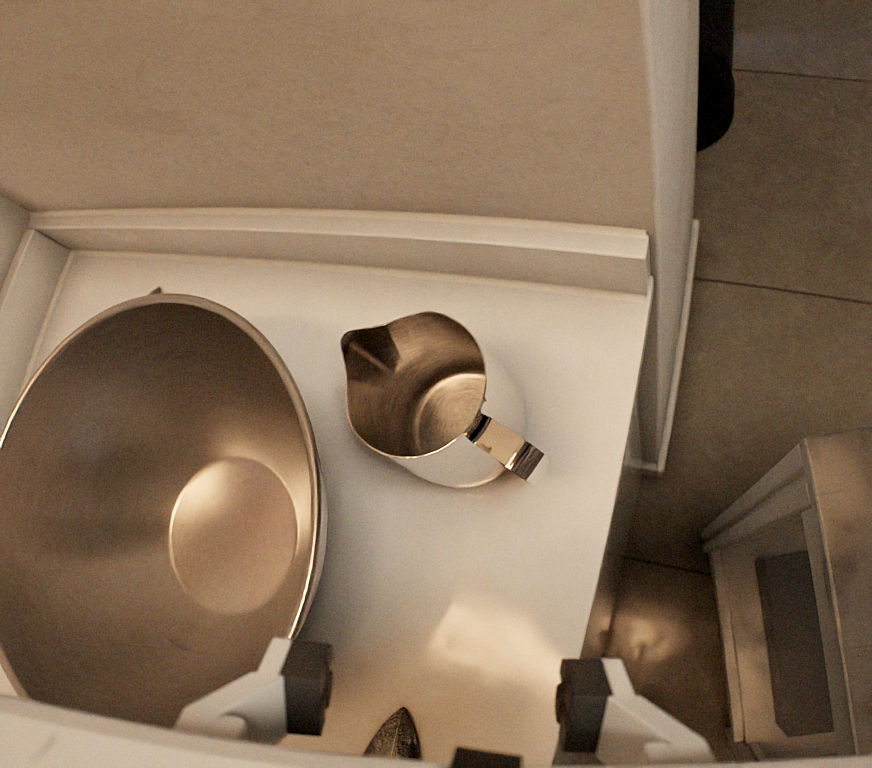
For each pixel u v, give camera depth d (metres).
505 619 0.407
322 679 0.142
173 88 0.343
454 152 0.353
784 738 0.900
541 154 0.334
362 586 0.445
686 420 1.239
